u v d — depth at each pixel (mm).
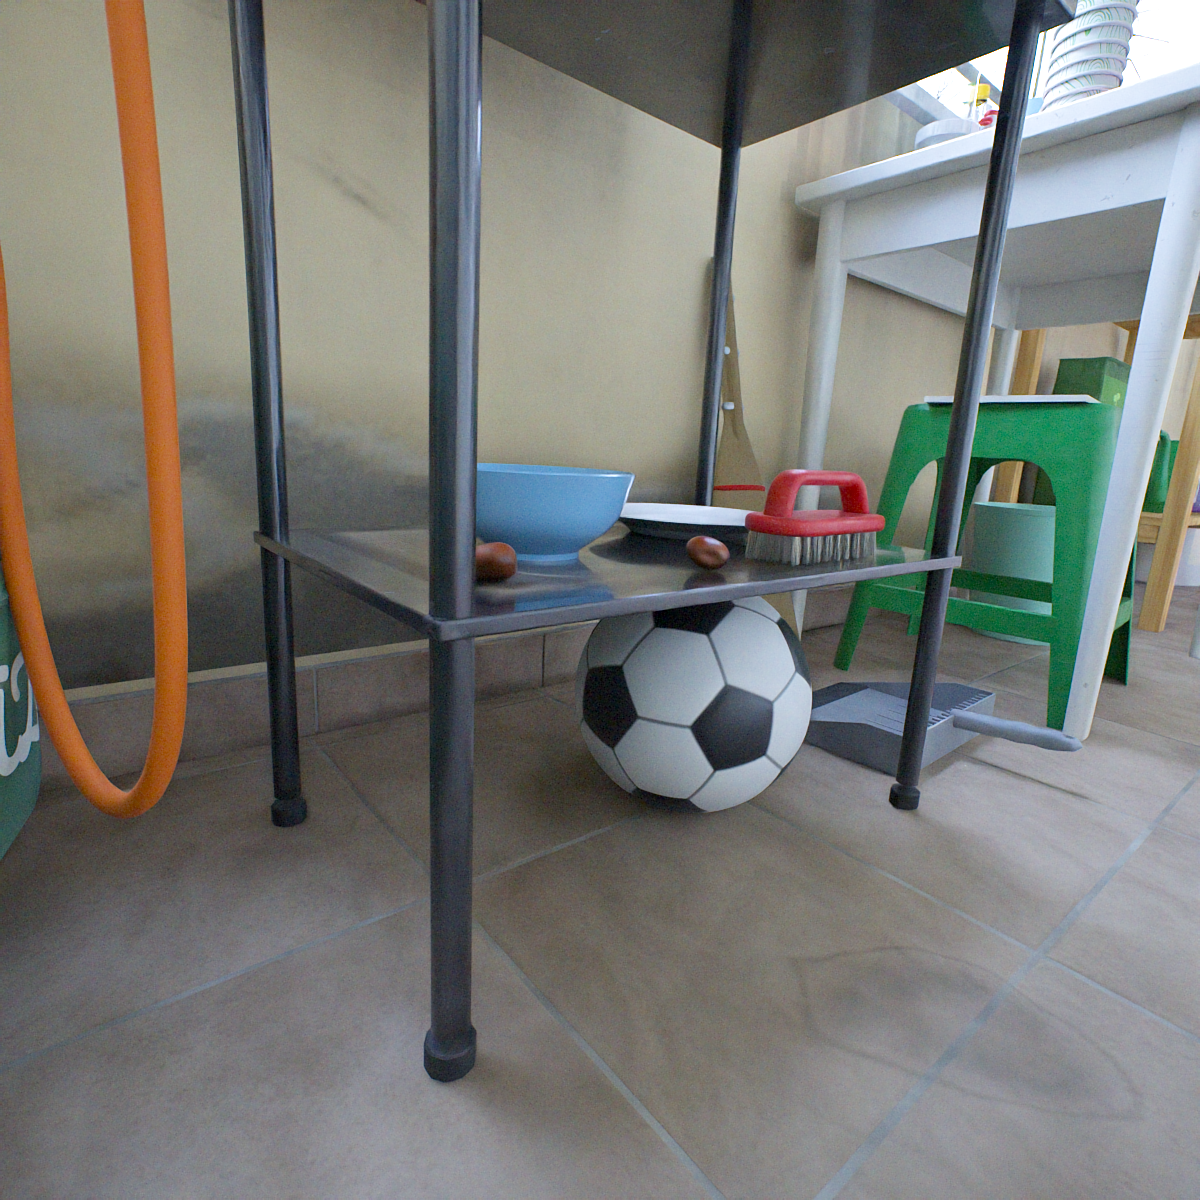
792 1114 351
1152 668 1215
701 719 540
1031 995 440
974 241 1190
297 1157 319
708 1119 346
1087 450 875
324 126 662
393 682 812
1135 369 783
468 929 350
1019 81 539
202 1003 400
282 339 675
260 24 467
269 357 506
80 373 584
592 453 943
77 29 545
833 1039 398
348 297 706
